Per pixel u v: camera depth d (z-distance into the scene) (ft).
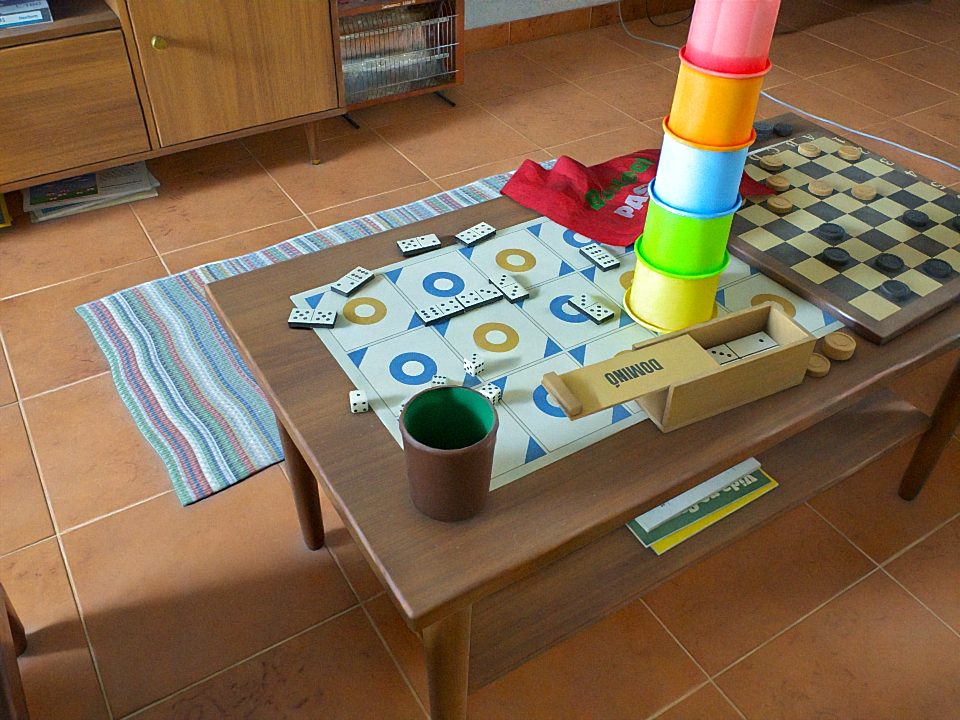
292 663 3.536
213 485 4.243
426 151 7.149
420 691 3.452
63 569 3.867
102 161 5.826
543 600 3.163
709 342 2.698
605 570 3.271
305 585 3.830
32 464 4.358
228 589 3.805
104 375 4.900
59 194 6.360
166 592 3.786
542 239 3.356
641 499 2.346
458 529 2.251
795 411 2.625
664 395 2.471
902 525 4.156
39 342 5.119
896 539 4.089
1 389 4.791
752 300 3.067
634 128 7.575
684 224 2.657
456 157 7.074
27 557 3.913
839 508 4.235
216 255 5.883
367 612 3.734
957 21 10.098
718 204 2.615
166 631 3.636
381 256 3.248
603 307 2.974
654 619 3.728
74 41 5.293
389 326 2.910
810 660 3.585
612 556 3.322
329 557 3.951
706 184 2.564
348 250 3.276
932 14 10.276
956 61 9.059
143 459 4.402
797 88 8.367
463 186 6.641
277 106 6.274
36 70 5.270
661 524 3.411
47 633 3.613
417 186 6.681
